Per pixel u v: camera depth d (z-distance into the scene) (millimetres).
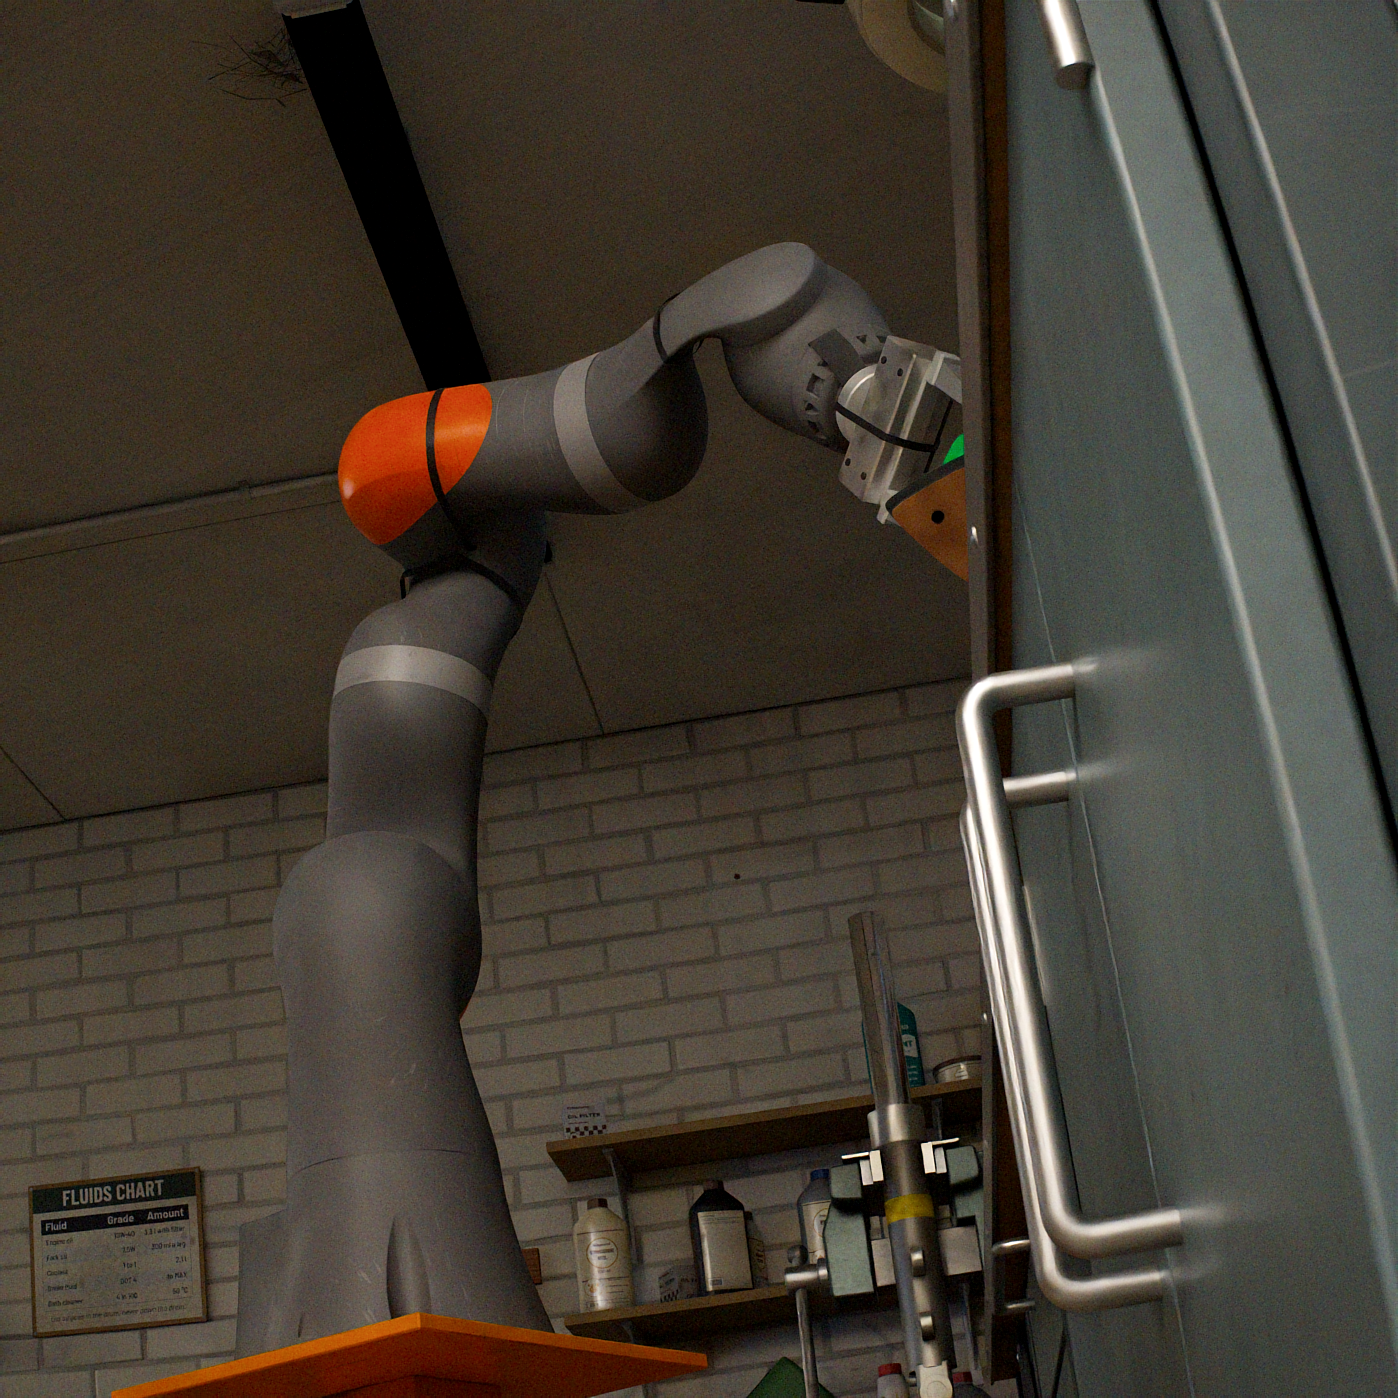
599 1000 4617
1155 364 473
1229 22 444
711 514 4136
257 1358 1600
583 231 3375
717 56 3067
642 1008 4601
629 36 3011
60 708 4480
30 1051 4708
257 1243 1804
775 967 4607
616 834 4774
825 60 3098
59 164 3078
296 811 4880
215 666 4408
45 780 4752
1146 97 488
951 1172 2455
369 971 1760
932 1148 2460
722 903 4677
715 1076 4521
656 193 3316
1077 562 674
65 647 4270
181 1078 4647
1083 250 550
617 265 3458
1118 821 672
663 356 1843
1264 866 438
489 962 4679
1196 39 463
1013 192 675
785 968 4601
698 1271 4167
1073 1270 1585
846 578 4401
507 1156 4498
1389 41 438
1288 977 429
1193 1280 640
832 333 1763
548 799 4822
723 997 4592
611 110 3141
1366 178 424
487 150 3184
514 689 4641
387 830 1938
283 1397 1698
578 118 3148
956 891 4628
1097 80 492
